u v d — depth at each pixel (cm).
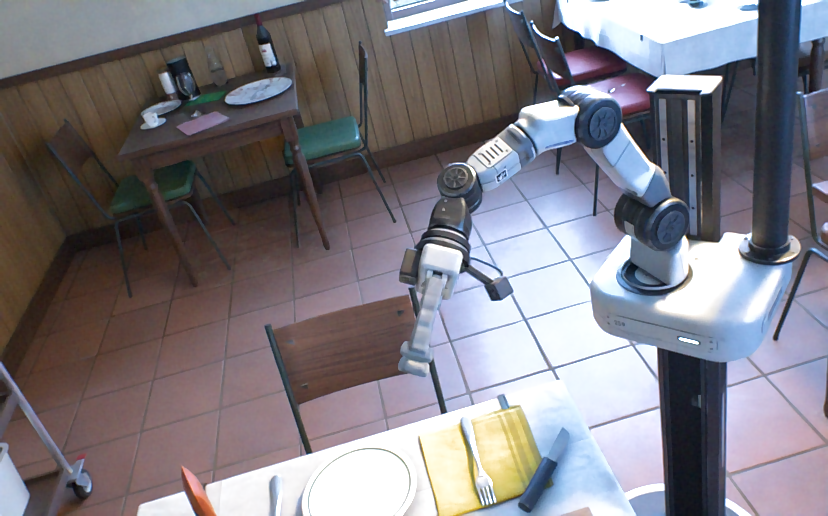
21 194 365.6
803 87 395.0
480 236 331.0
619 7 336.6
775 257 108.6
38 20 350.5
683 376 136.1
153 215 406.9
